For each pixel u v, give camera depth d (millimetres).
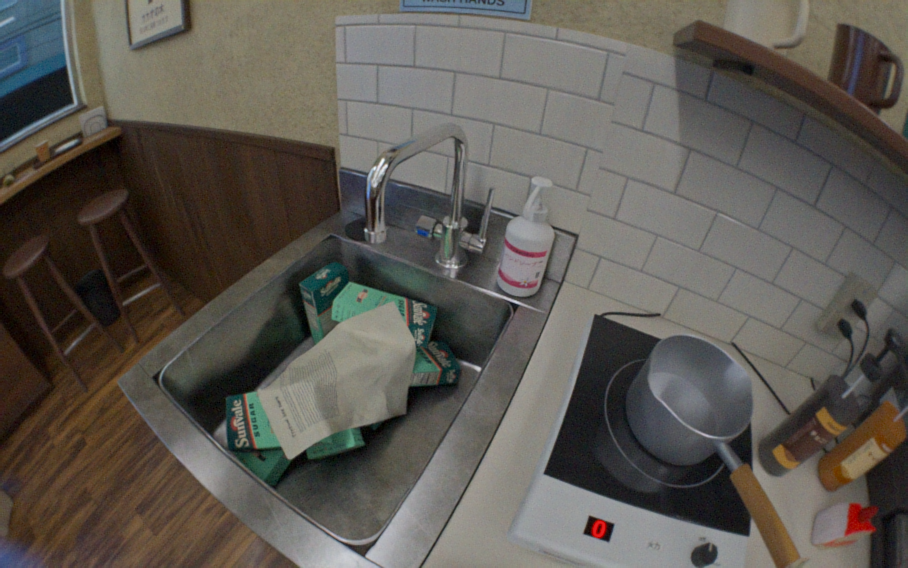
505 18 439
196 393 504
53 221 1200
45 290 1237
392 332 614
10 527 520
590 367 430
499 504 344
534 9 413
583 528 280
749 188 394
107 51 977
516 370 489
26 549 501
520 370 489
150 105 1008
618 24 374
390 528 318
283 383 509
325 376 509
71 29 886
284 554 280
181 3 633
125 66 962
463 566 290
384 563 288
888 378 306
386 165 357
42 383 1038
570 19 400
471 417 430
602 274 600
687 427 282
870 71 136
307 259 673
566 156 516
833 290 373
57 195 1180
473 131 564
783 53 200
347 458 562
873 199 269
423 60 525
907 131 143
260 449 470
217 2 619
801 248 383
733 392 342
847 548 197
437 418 638
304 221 905
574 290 629
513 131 533
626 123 443
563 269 621
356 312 608
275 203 923
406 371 611
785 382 463
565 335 544
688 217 469
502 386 468
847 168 281
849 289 337
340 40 561
